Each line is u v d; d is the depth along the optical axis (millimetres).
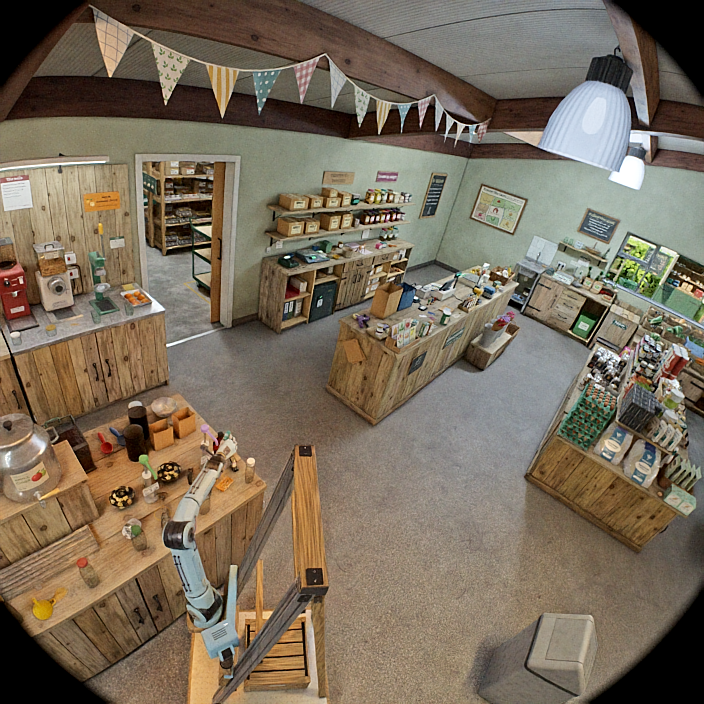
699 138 2522
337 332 5308
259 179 4096
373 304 3916
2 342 2468
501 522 3180
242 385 3990
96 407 3189
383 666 2102
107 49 1105
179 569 1364
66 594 1345
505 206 7410
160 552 1610
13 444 1208
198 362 4154
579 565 2920
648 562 3015
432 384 4718
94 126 2638
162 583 1720
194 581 1392
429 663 2155
